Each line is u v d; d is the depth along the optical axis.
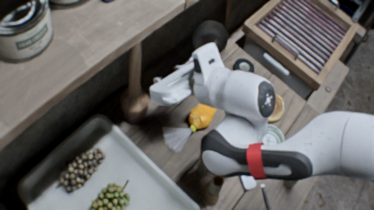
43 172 0.800
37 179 0.790
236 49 1.217
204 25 1.139
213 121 1.024
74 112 0.874
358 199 1.915
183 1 0.533
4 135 0.346
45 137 0.818
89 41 0.445
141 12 0.498
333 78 1.550
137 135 0.940
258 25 1.281
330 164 0.559
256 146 0.622
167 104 0.740
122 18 0.482
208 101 0.723
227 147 0.647
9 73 0.388
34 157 0.821
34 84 0.389
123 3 0.500
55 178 0.811
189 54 1.151
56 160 0.826
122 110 0.914
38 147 0.813
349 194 1.921
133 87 0.850
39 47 0.405
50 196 0.783
